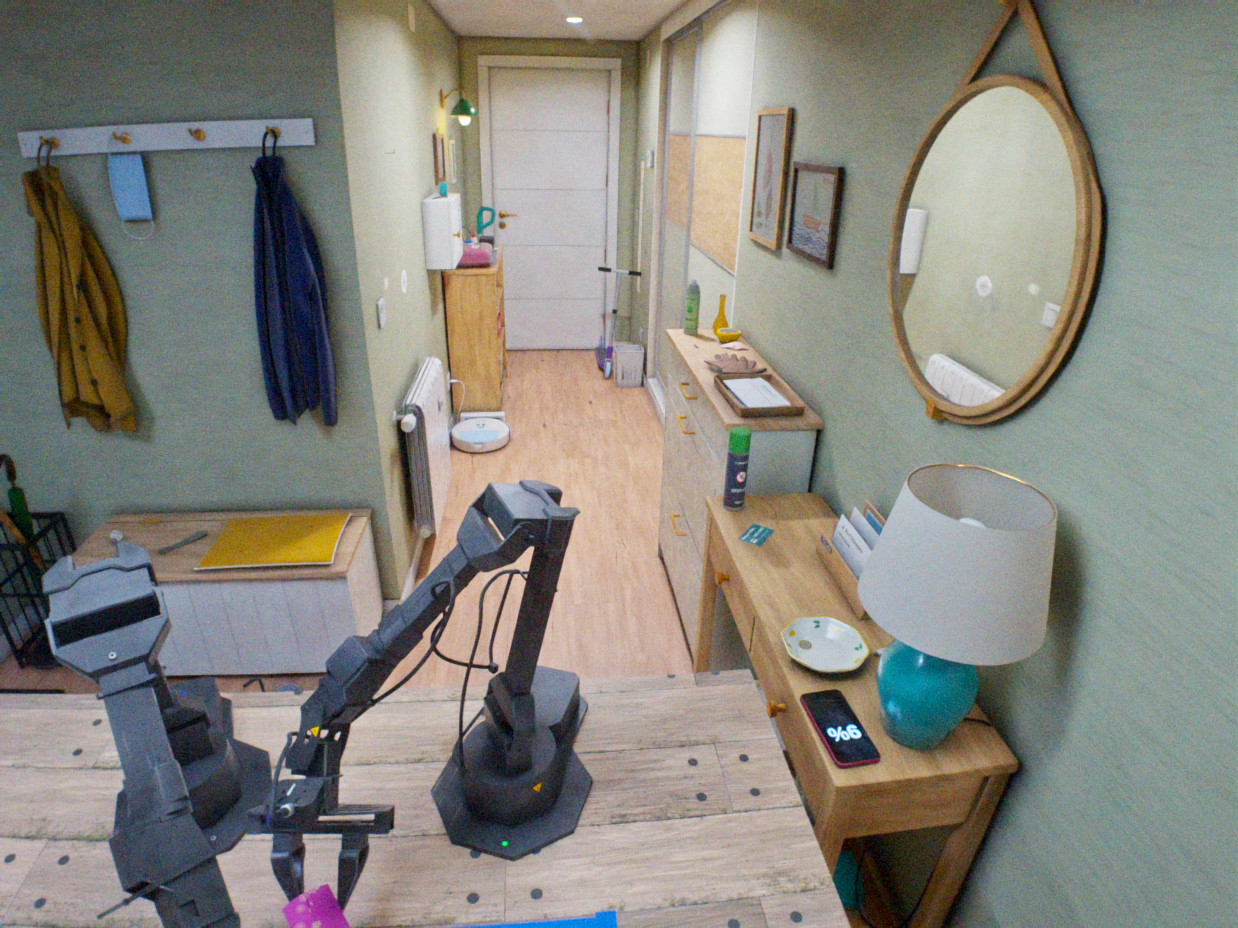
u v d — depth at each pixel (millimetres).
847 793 1005
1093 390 888
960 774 1007
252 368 2104
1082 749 908
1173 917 742
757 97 2238
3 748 932
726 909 791
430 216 3168
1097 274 871
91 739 966
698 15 3007
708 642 1922
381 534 2401
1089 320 890
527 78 4743
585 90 4819
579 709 1066
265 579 2023
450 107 4205
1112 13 808
